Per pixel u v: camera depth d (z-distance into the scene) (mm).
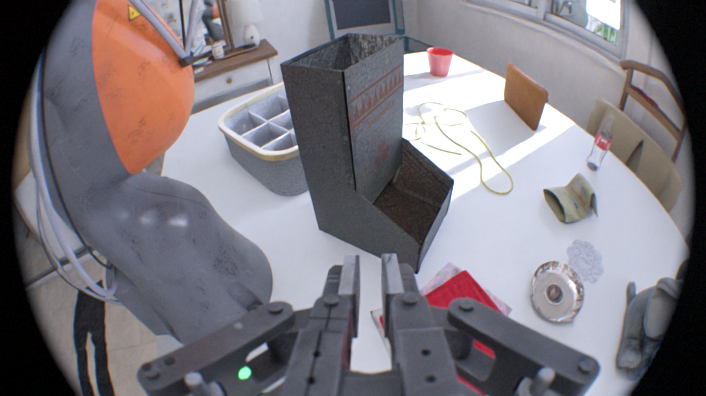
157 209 280
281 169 556
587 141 681
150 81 172
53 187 147
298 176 576
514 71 748
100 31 106
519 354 58
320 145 371
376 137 391
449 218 527
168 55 184
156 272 269
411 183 543
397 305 89
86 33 94
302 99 332
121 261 242
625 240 417
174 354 60
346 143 340
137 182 285
